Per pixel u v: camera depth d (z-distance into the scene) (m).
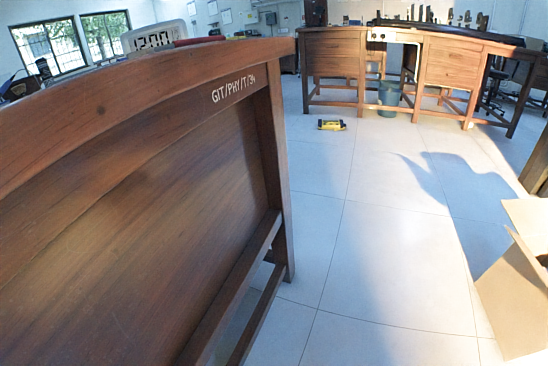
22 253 0.072
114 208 0.165
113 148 0.127
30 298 0.091
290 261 0.672
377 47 2.673
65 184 0.097
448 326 0.490
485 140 1.435
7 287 0.078
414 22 1.371
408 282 0.662
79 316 0.127
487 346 0.392
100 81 0.088
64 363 0.105
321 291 0.704
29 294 0.091
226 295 0.347
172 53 0.130
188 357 0.255
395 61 3.739
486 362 0.358
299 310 0.655
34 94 0.060
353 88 2.577
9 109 0.051
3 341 0.069
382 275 0.711
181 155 0.239
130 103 0.110
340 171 1.297
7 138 0.052
